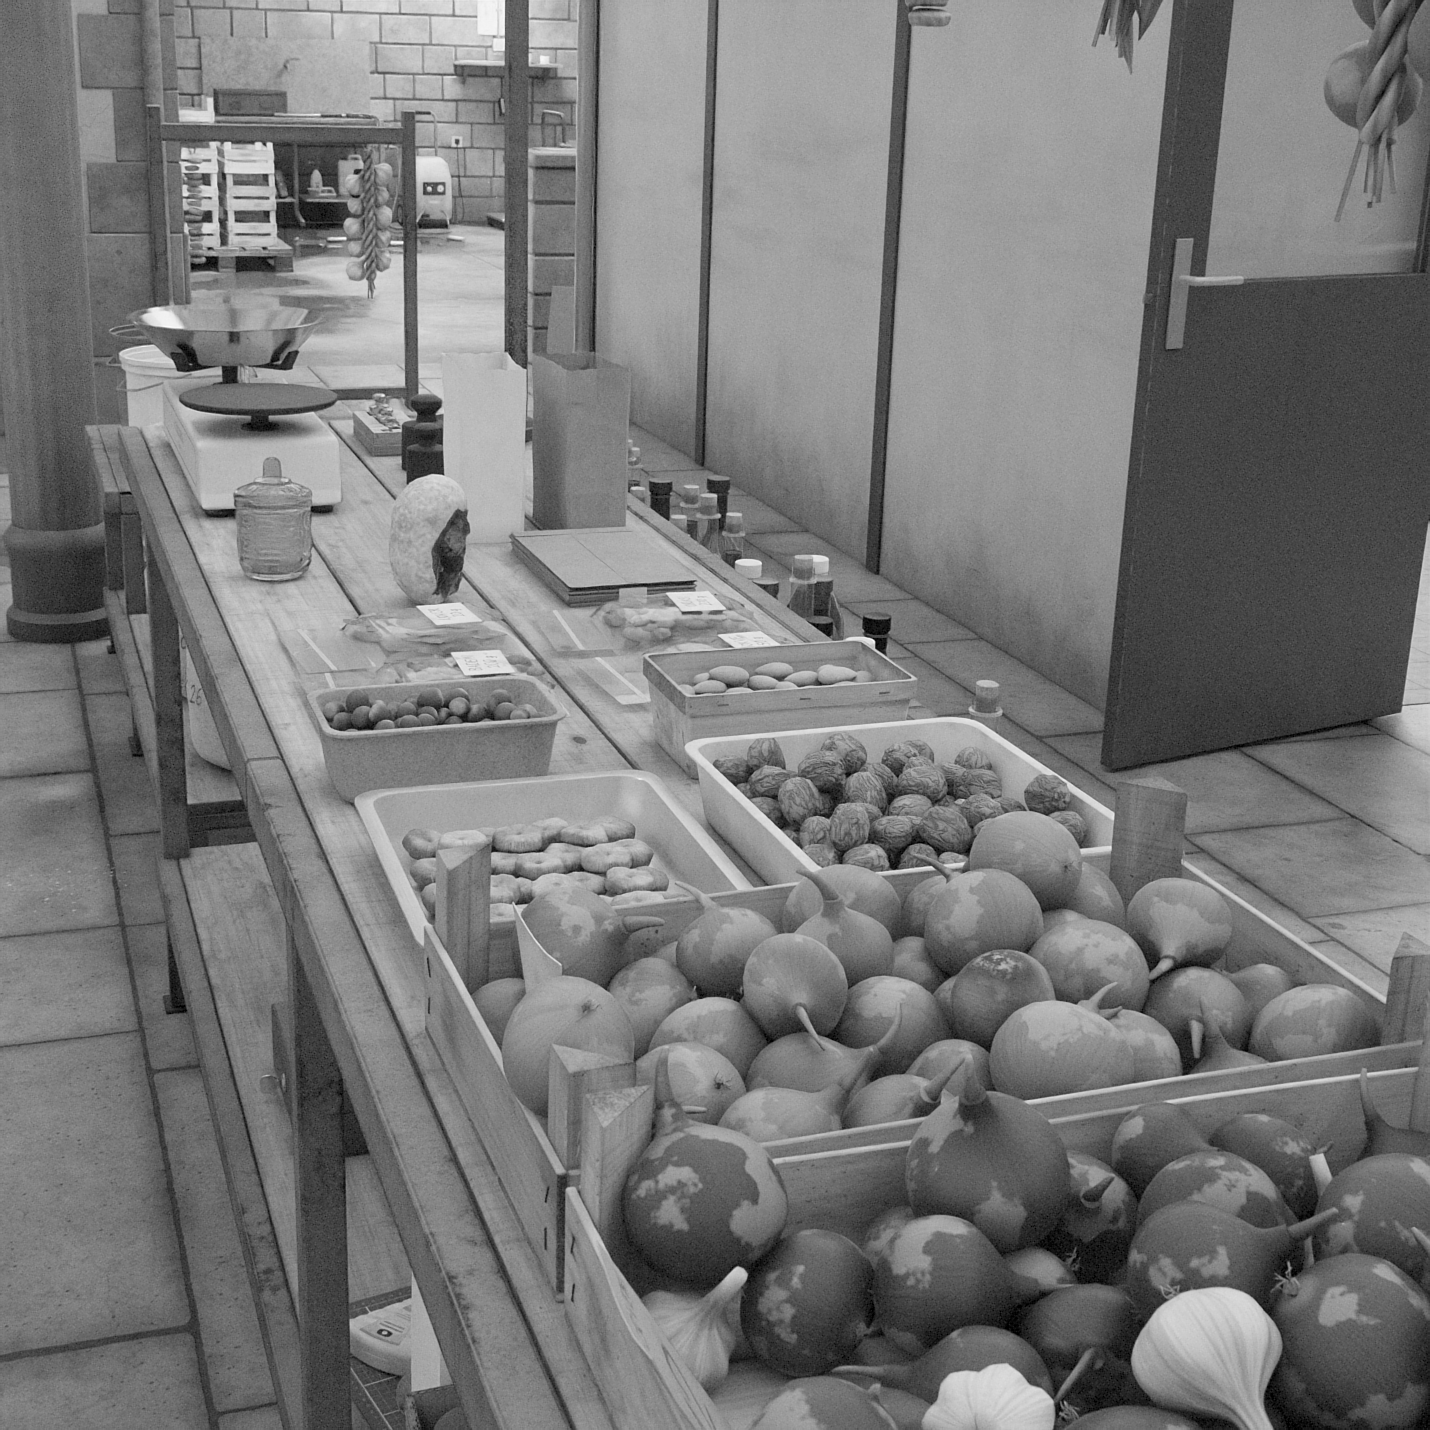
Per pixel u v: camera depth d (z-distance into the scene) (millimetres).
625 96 8121
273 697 1852
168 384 2857
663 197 7767
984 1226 936
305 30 15608
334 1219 1827
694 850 1451
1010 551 5315
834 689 1686
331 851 1515
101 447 4733
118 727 4596
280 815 1579
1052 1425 789
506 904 1364
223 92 15217
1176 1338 806
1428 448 4743
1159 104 4499
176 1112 2996
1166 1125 1011
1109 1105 1063
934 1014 1148
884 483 6035
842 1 6067
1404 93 1259
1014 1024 1088
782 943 1135
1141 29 1549
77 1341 2473
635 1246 918
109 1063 3129
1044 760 4587
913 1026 1137
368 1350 2011
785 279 6656
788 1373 917
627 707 1858
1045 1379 859
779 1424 722
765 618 2155
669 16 7550
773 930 1208
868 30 5909
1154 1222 873
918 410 5778
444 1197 1073
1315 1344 818
